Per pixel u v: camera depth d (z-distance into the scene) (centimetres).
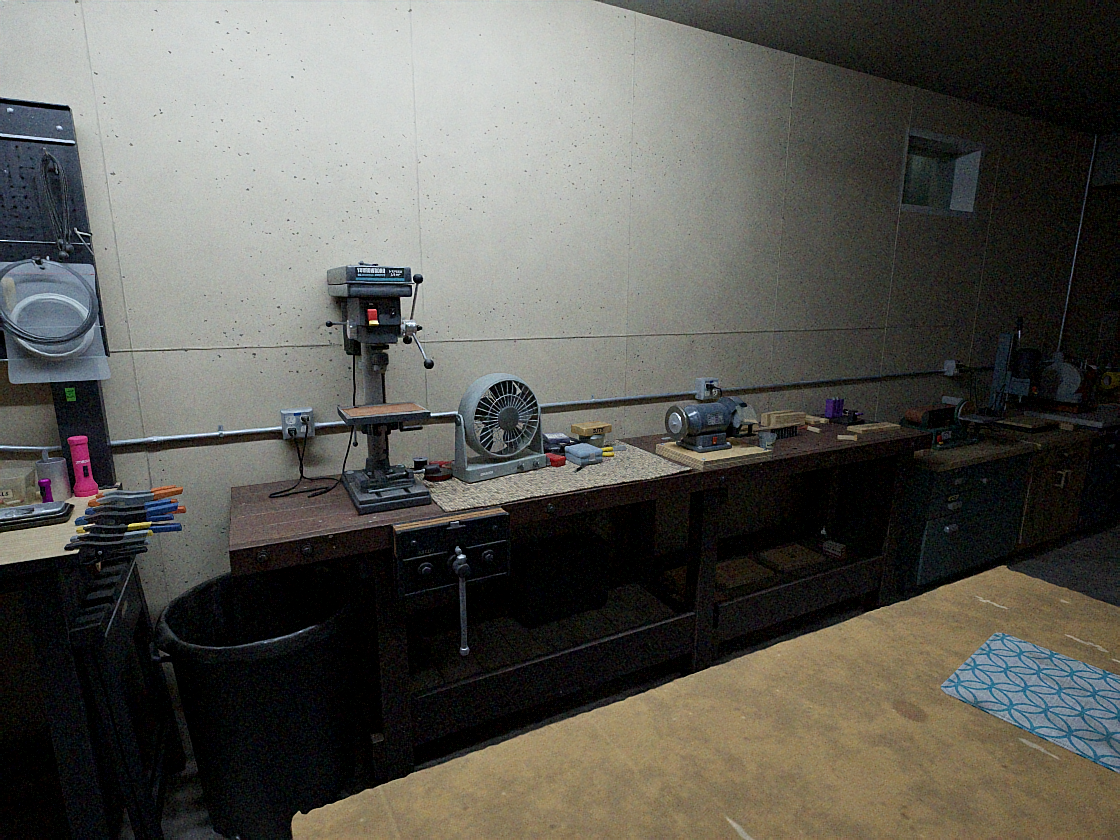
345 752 200.4
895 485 303.0
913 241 363.1
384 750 196.9
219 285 200.3
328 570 215.1
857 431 303.0
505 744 100.1
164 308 194.4
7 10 164.9
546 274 254.8
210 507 211.5
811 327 335.9
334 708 190.8
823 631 134.5
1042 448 364.4
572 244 257.8
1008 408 445.3
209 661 166.3
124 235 186.0
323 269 214.1
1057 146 416.1
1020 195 406.4
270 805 183.0
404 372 234.5
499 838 82.8
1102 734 103.1
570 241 257.1
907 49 287.5
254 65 193.4
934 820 86.2
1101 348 502.9
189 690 173.7
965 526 344.3
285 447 219.4
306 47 199.1
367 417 182.0
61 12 170.0
